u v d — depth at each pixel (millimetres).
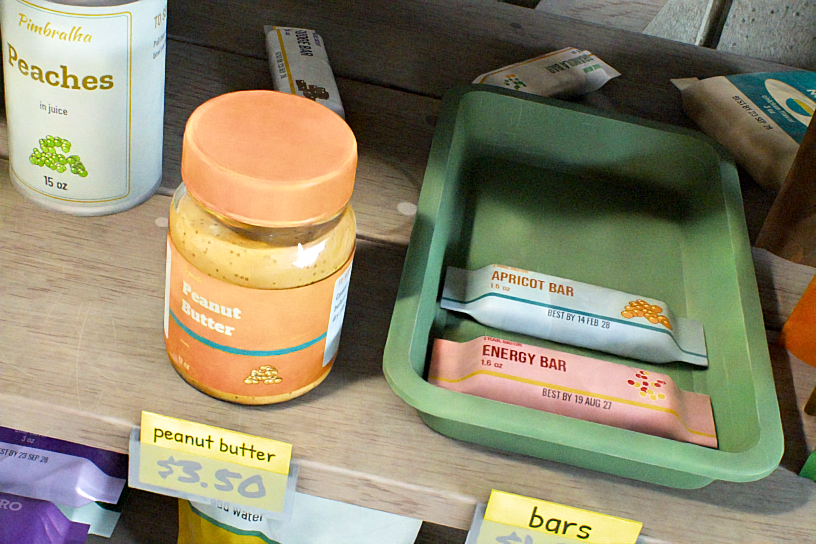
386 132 647
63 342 476
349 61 703
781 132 664
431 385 442
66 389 456
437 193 545
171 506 809
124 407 454
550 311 512
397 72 703
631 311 519
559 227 596
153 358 478
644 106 723
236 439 441
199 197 414
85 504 746
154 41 511
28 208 540
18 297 492
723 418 485
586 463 463
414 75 704
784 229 609
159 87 533
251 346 439
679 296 567
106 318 491
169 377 471
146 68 514
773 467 441
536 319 511
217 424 455
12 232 525
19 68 502
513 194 612
